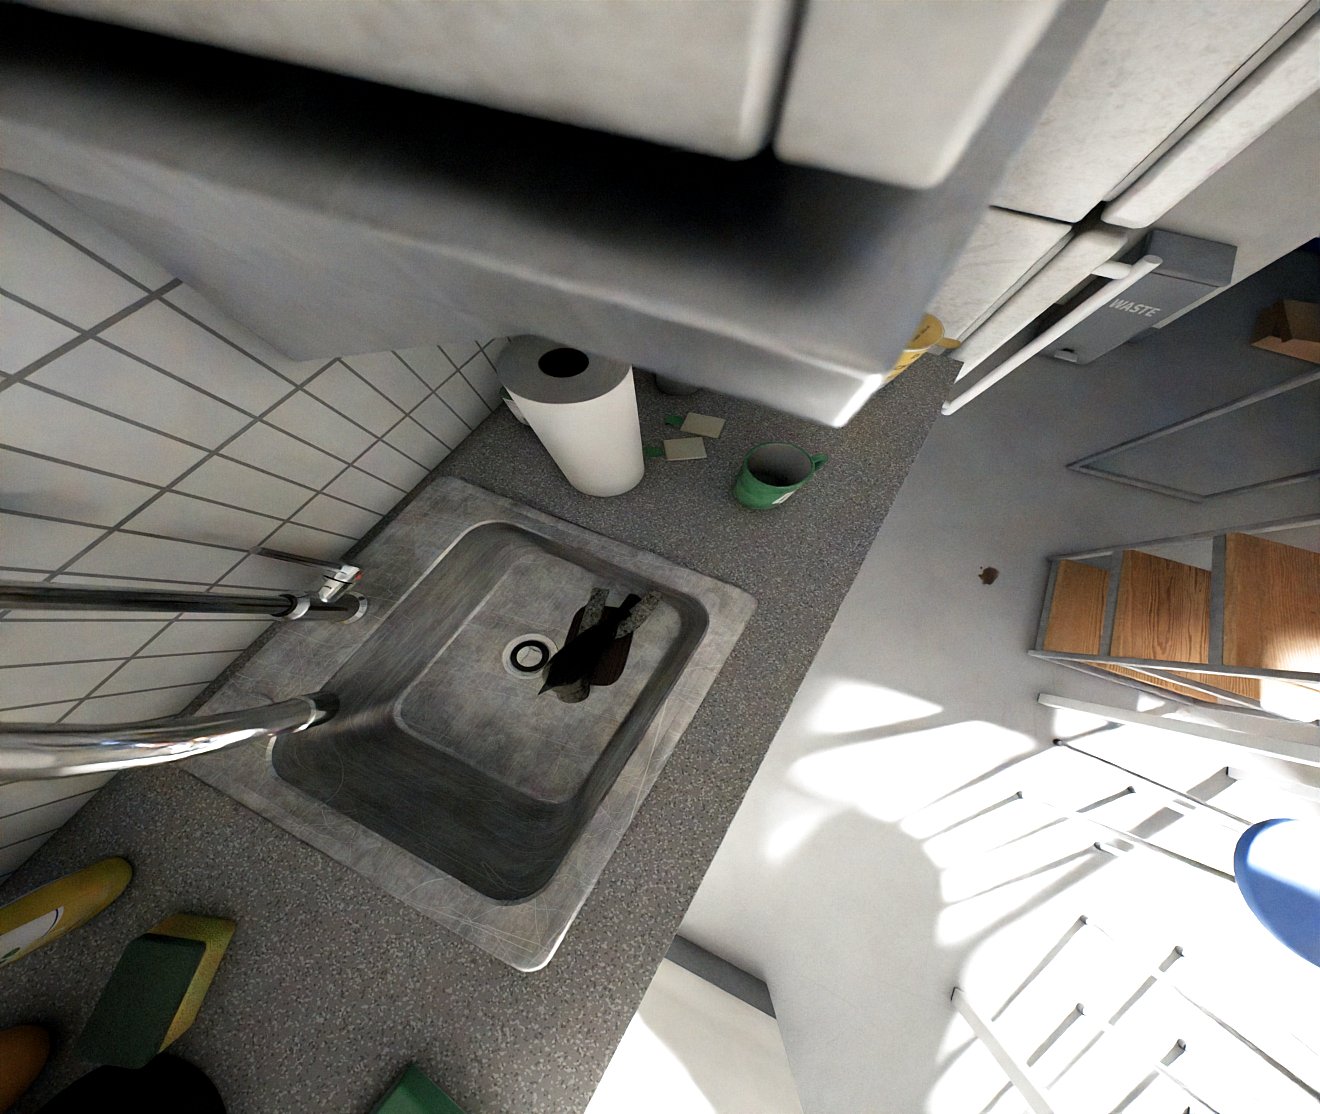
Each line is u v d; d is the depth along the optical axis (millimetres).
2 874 357
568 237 79
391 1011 329
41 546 261
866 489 516
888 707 1191
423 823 411
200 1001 329
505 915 351
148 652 355
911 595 1322
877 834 1070
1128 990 949
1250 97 308
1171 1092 884
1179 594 1069
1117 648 1021
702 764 396
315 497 407
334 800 395
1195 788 1106
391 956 342
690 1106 646
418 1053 319
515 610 622
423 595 491
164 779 394
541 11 58
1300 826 718
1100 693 1202
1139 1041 916
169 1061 315
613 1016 327
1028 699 1197
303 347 277
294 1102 309
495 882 376
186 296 253
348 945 345
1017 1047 913
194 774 392
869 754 1143
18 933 300
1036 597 1317
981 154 89
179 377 271
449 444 529
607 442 369
